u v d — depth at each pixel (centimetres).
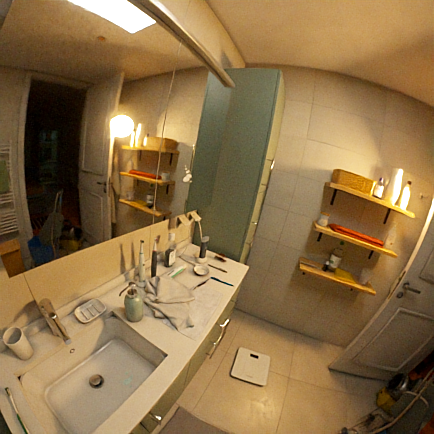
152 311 65.5
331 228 112.7
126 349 59.2
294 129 117.5
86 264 57.2
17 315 32.5
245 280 169.2
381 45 40.5
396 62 44.3
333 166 110.7
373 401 65.7
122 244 72.5
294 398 86.6
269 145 96.3
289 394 90.4
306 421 67.0
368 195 86.7
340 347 130.3
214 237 125.6
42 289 41.3
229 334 147.1
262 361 118.5
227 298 81.2
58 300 47.5
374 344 85.1
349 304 123.3
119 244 70.8
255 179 102.7
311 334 146.7
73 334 44.4
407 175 81.5
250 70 85.0
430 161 67.4
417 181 77.6
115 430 22.0
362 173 100.7
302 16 48.6
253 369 111.0
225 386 97.9
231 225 117.3
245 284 170.3
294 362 119.1
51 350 35.6
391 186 82.4
